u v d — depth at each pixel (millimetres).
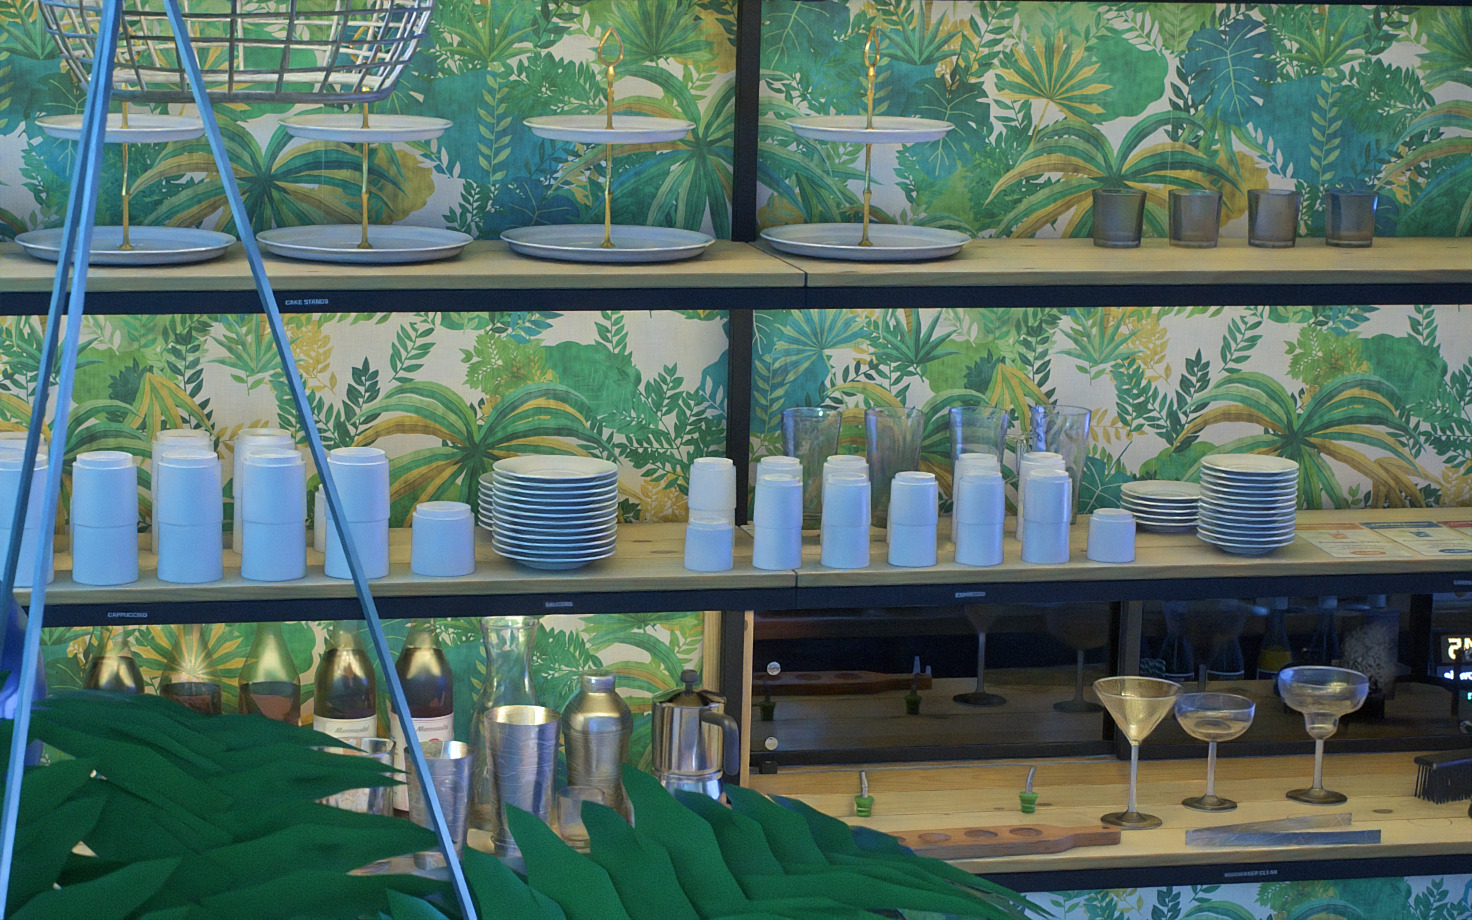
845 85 4519
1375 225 4697
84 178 860
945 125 4395
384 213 4439
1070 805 4668
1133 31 4577
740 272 4205
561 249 4235
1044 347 4643
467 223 4462
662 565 4320
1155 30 4583
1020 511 4497
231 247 4334
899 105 4538
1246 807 4675
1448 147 4694
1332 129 4657
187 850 1036
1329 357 4723
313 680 4546
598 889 1010
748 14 4438
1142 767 4860
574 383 4531
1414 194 4698
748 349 4528
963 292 4261
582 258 4239
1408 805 4699
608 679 4497
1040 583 4357
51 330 876
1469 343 4757
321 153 4409
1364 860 4520
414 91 4415
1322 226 4682
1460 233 4722
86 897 996
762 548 4308
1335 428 4746
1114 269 4298
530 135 4454
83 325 4396
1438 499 4796
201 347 4430
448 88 4422
